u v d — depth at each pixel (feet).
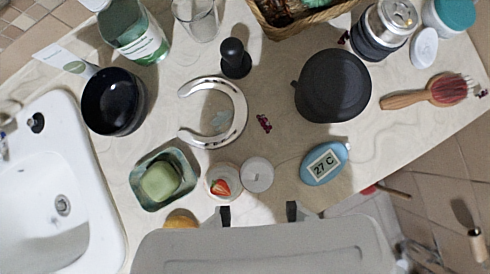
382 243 0.509
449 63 1.355
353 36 1.330
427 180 2.661
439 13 1.199
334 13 1.180
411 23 0.991
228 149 1.386
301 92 0.973
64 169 1.799
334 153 1.286
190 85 1.385
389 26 1.015
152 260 0.509
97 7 0.832
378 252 0.484
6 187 1.596
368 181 1.336
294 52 1.406
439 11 1.192
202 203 1.373
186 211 1.374
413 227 3.433
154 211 1.308
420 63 1.266
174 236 0.602
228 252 0.543
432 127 1.335
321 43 1.402
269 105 1.392
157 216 1.379
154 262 0.505
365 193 3.912
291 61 1.403
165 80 1.431
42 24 1.058
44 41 1.178
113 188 1.403
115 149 1.418
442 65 1.357
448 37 1.304
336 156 1.285
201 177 1.383
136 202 1.391
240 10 1.439
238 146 1.385
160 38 1.254
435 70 1.357
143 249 0.534
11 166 1.388
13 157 1.383
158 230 0.625
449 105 1.303
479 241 1.650
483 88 1.330
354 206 4.044
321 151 1.291
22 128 1.392
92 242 1.316
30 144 1.380
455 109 1.333
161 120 1.416
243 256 0.528
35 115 1.367
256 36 1.423
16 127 1.396
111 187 1.404
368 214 4.021
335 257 0.242
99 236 1.315
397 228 3.969
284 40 1.413
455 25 1.160
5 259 1.452
